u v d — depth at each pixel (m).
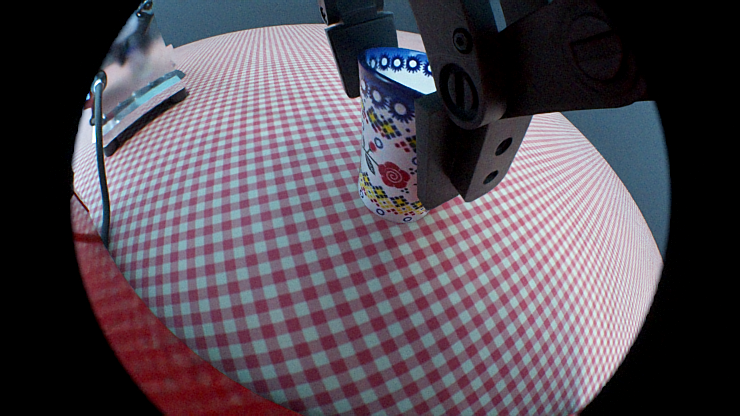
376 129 0.076
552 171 0.194
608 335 0.075
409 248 0.107
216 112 0.153
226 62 0.235
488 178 0.055
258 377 0.058
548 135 0.269
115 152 0.103
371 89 0.065
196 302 0.069
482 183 0.052
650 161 0.203
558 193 0.170
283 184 0.118
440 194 0.064
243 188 0.111
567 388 0.056
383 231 0.111
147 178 0.099
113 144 0.099
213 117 0.148
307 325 0.076
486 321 0.087
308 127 0.155
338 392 0.061
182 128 0.134
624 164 0.287
